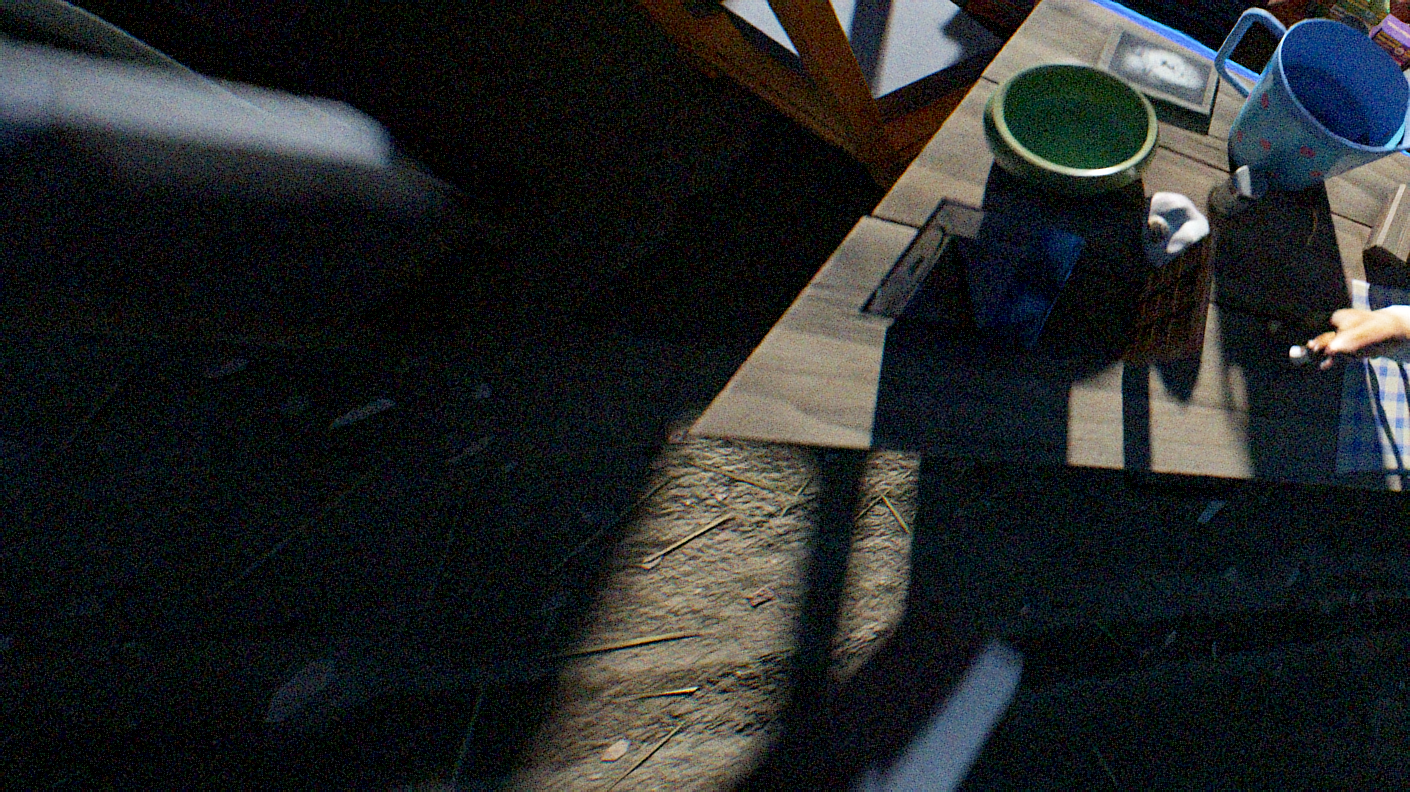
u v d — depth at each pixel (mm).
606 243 724
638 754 588
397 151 657
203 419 527
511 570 588
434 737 529
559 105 751
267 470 534
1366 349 304
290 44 469
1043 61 410
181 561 495
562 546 612
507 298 660
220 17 430
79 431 493
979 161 353
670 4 702
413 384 599
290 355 565
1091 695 823
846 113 653
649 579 637
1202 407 373
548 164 723
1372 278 520
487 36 738
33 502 471
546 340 664
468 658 555
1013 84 332
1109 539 918
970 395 300
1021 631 807
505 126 715
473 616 565
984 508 839
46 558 465
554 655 582
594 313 692
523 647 574
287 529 529
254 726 485
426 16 714
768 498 716
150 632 477
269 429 543
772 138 870
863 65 785
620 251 729
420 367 606
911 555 772
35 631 452
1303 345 442
